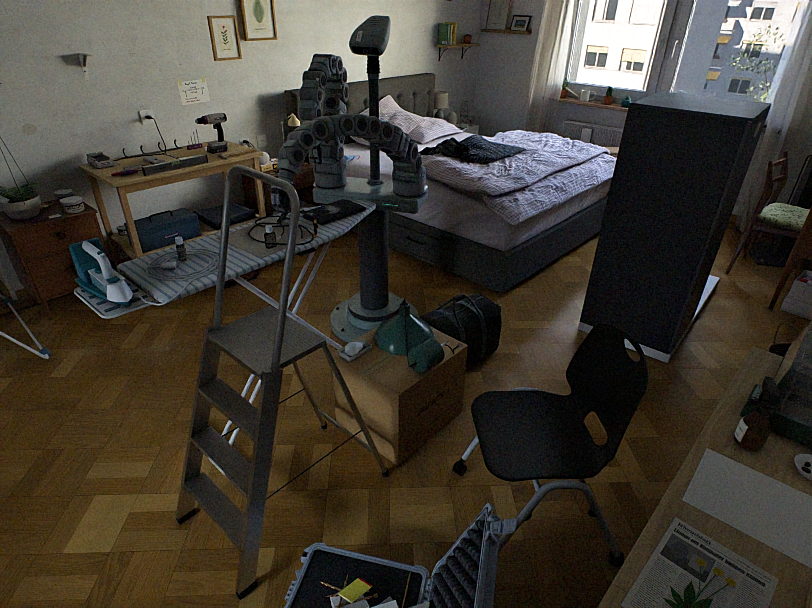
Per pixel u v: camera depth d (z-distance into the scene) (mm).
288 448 2281
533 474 1607
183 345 2926
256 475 1583
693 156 2377
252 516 1627
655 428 2432
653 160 2491
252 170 1447
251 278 3601
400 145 2329
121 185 2954
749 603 969
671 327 2763
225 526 1722
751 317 3307
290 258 1391
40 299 3018
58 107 3056
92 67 3108
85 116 3174
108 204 3456
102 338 2969
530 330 3128
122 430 2354
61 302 3299
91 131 3227
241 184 4210
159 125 3512
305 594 1575
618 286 2861
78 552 1841
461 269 3562
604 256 2843
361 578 1622
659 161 2476
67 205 2975
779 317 3314
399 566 1651
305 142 1935
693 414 2520
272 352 1584
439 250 3637
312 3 4090
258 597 1717
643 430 2419
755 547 1071
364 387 2141
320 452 2264
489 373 2763
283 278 1411
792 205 3922
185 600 1704
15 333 2994
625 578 1008
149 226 3230
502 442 1737
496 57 5676
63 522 1943
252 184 4056
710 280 3600
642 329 2872
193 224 3421
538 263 3646
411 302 3385
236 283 3559
